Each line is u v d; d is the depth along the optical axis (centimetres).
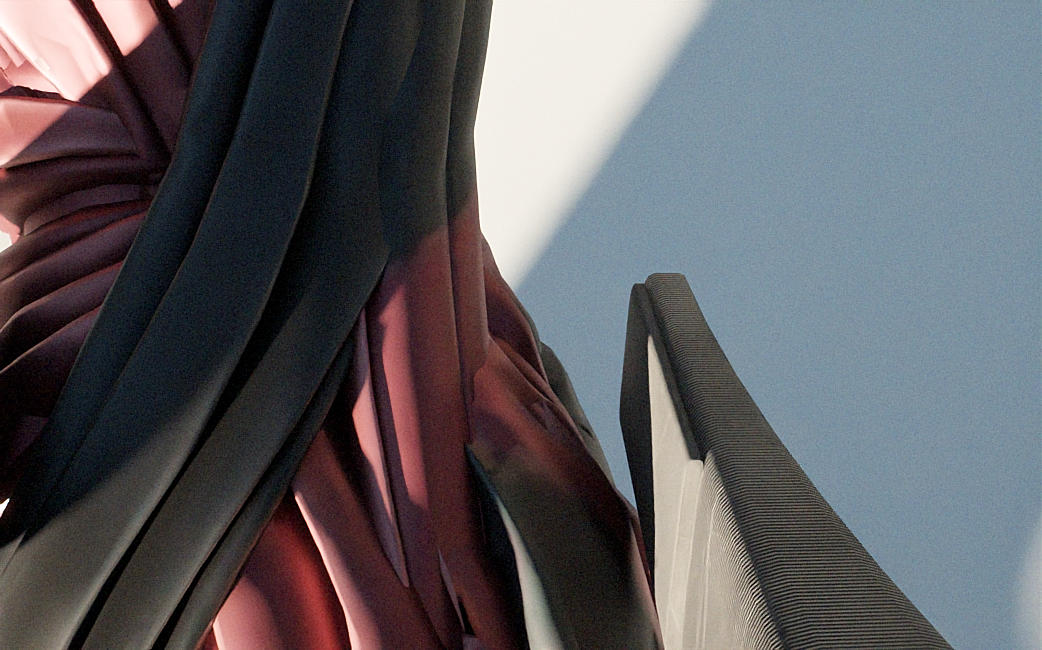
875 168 47.9
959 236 47.8
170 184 15.2
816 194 47.3
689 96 47.4
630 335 16.7
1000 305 47.5
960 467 46.0
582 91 46.9
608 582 15.3
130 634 13.9
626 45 47.5
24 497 14.6
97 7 15.7
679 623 14.8
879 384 46.2
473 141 16.5
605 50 47.3
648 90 47.2
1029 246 48.1
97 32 15.7
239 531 14.2
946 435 46.2
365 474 14.8
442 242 15.6
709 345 15.7
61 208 16.0
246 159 15.2
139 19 15.6
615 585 15.4
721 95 47.6
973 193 48.3
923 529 45.3
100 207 15.8
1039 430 46.7
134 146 15.8
